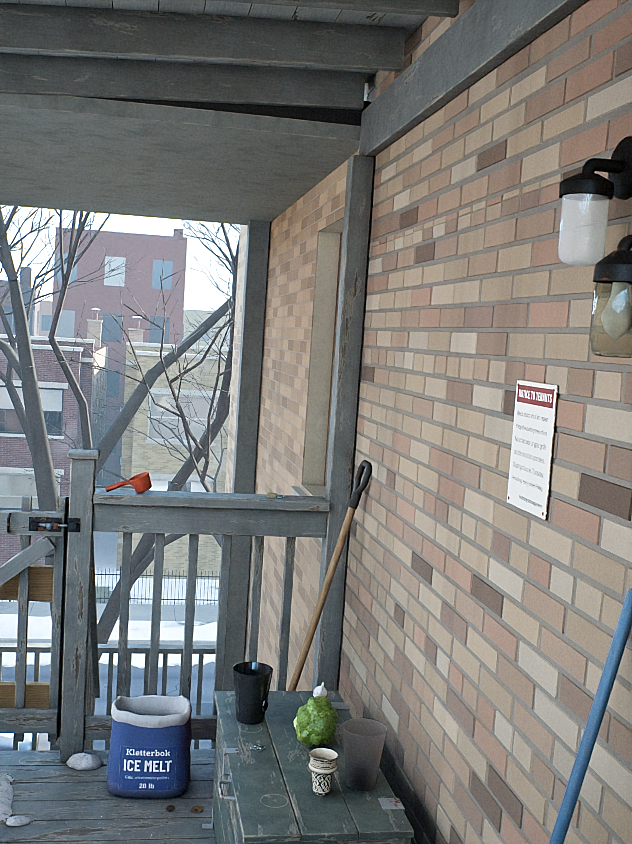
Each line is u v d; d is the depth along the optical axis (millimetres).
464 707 2395
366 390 3618
